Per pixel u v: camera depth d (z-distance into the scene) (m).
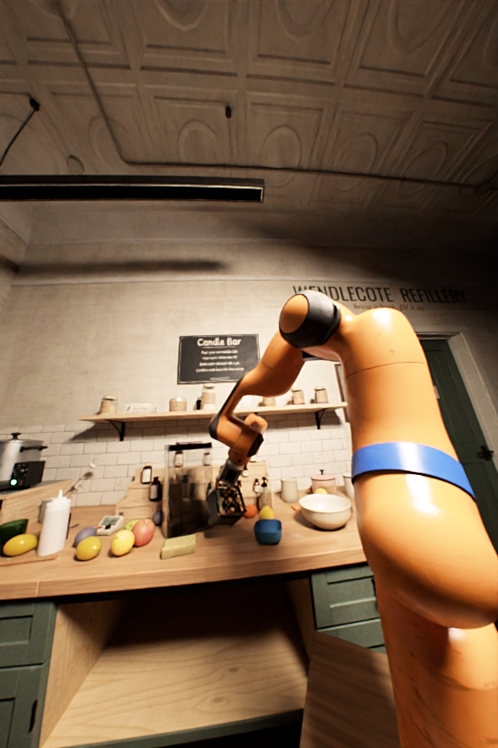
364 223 1.704
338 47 0.882
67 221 1.507
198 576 0.480
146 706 0.465
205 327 1.416
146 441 1.154
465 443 1.397
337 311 0.274
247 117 1.088
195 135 1.143
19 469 0.803
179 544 0.554
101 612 0.613
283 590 0.829
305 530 0.647
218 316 1.451
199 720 0.436
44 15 0.758
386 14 0.810
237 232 1.665
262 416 1.247
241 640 0.623
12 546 0.551
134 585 0.465
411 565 0.134
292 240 1.711
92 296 1.433
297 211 1.601
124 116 1.047
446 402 1.494
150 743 0.408
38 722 0.399
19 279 1.437
